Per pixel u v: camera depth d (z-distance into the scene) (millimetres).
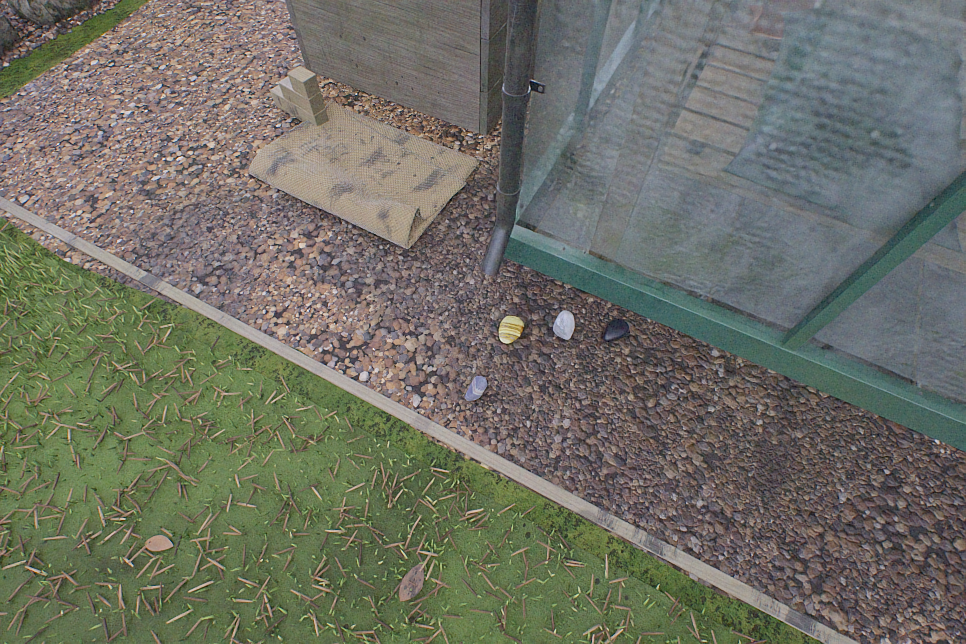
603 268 1054
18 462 890
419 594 800
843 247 781
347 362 1012
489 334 1055
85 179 1256
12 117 1370
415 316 1073
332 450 916
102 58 1520
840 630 792
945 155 818
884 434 963
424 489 885
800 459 933
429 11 1163
